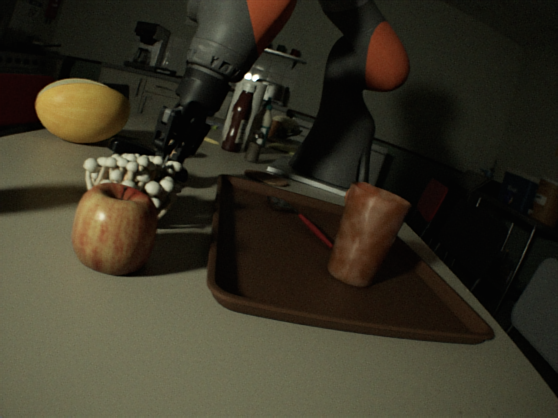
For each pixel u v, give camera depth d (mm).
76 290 251
